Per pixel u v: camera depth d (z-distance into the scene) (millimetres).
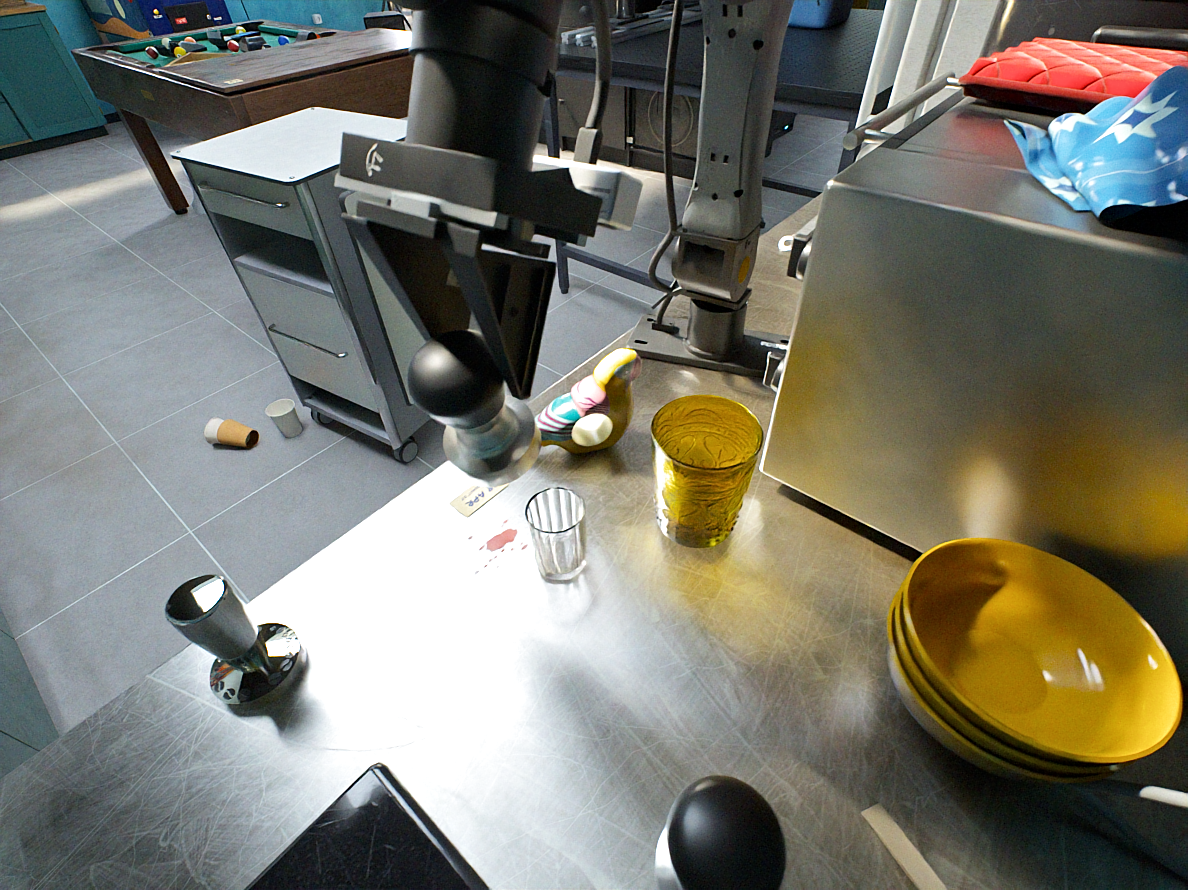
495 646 412
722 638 410
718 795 263
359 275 1435
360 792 290
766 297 742
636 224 3063
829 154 3715
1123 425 303
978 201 303
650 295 2525
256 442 1929
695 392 609
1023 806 329
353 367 1584
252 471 1835
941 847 317
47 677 1364
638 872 314
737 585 440
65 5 4514
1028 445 340
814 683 384
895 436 394
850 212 334
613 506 501
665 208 3199
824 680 386
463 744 366
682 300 745
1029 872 308
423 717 379
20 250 3141
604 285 2605
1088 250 273
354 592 449
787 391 433
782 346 645
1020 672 347
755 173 499
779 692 381
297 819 339
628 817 333
